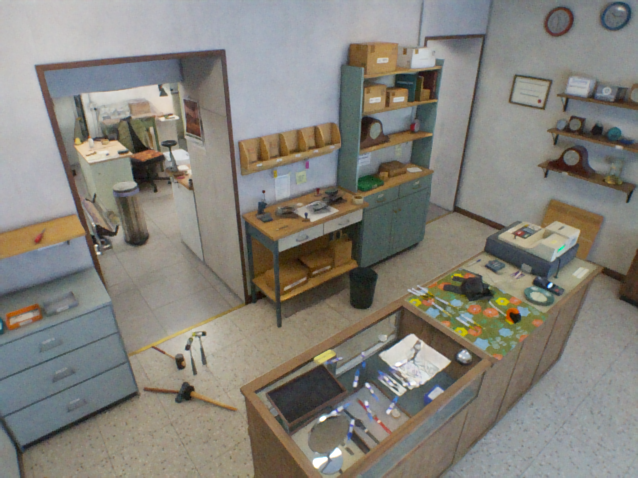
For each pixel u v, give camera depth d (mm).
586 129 3867
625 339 3310
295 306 3709
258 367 3085
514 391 2528
